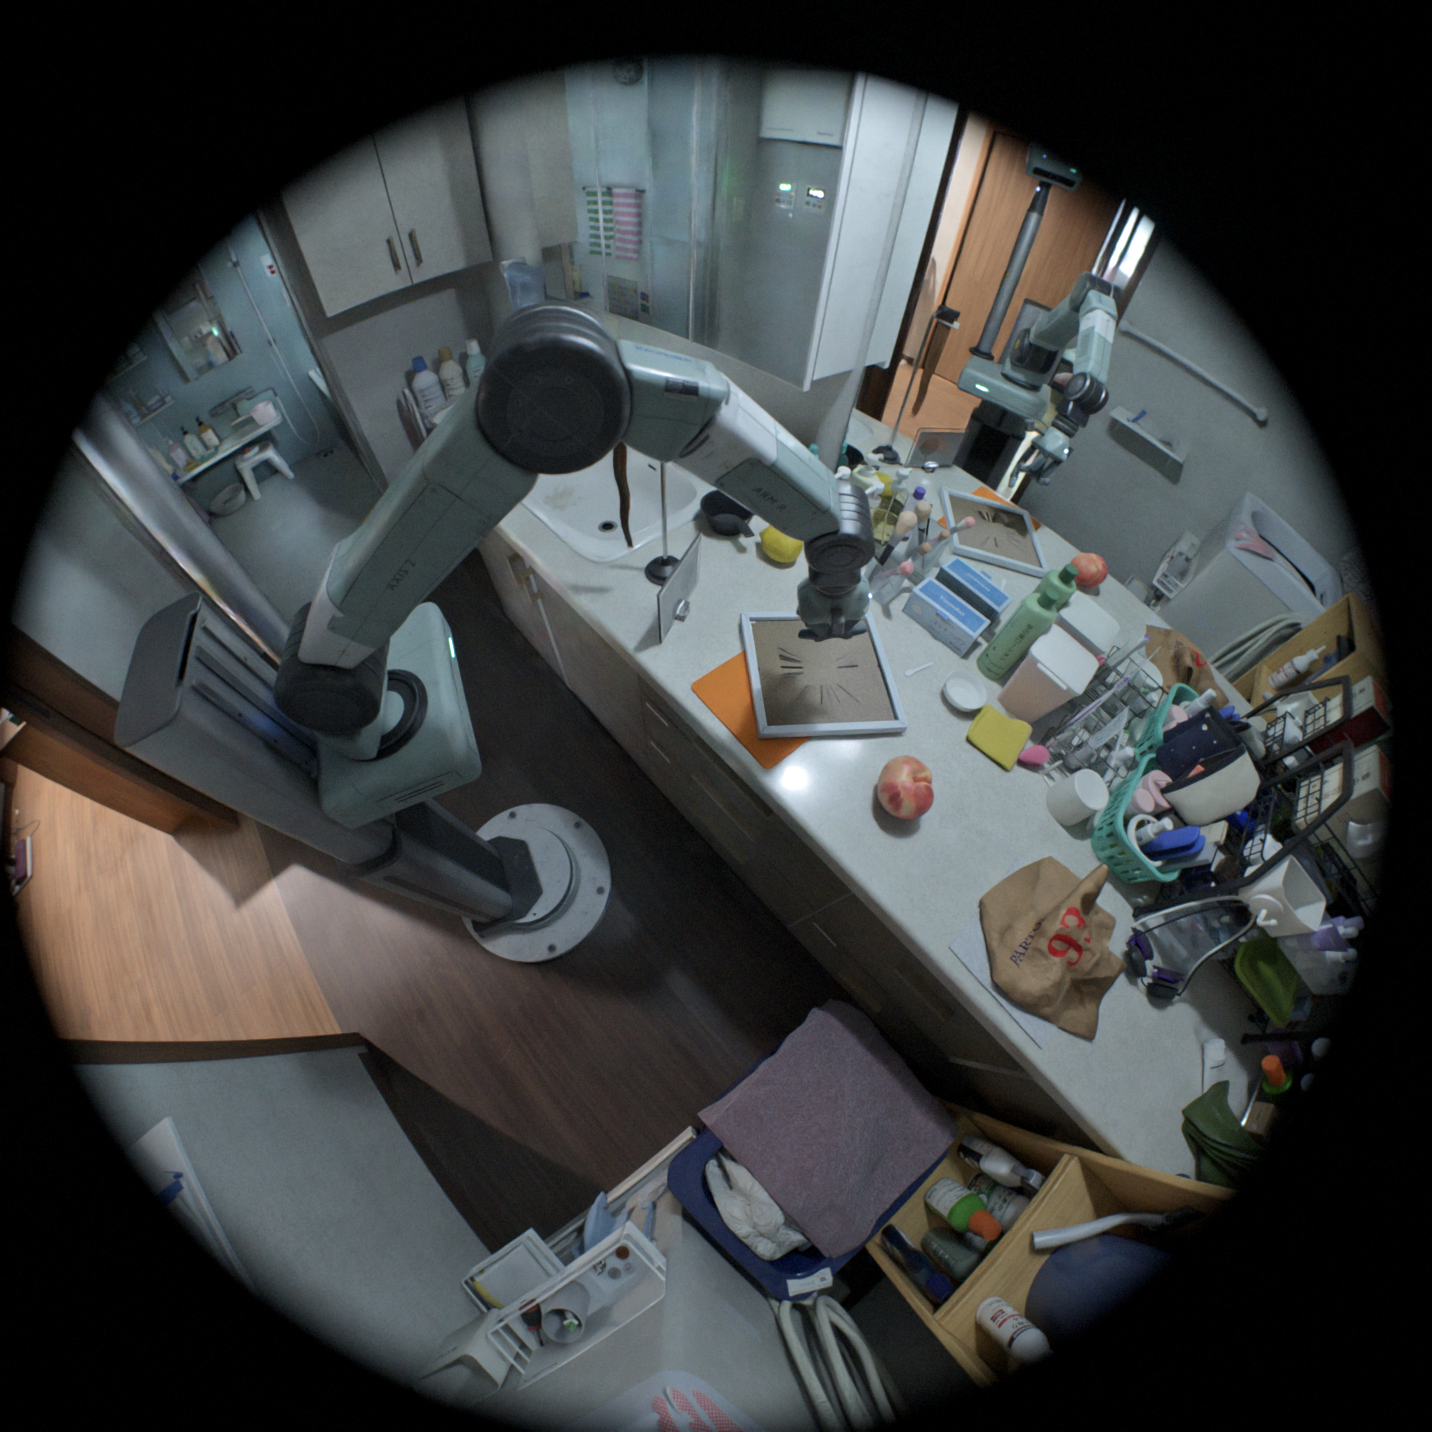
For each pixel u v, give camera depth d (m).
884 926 0.776
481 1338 0.485
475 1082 1.152
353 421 1.448
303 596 1.944
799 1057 0.837
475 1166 1.046
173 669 0.337
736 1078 1.187
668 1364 0.355
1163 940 0.624
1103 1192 0.487
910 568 0.791
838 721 0.778
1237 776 0.537
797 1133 0.765
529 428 0.271
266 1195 0.544
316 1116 0.805
